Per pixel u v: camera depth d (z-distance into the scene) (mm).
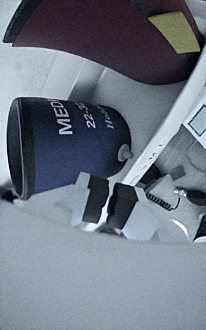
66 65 207
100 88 198
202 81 88
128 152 161
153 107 147
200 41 54
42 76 199
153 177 407
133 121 170
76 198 51
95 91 206
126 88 166
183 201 409
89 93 206
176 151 409
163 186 460
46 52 164
